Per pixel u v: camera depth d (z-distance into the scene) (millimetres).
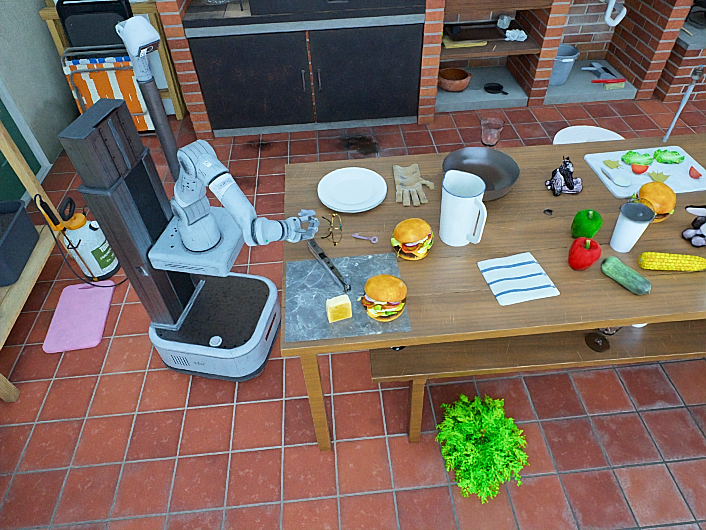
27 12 3082
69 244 2248
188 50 2933
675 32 3266
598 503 1646
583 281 1368
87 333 2183
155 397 1977
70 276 2479
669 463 1733
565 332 1605
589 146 1848
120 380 2038
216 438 1847
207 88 3118
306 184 1728
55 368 2089
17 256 2168
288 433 1853
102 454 1815
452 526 1609
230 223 1751
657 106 3534
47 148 3176
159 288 1760
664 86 3528
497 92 3587
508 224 1545
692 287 1339
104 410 1943
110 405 1958
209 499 1691
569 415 1872
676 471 1713
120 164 1473
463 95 3591
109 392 2000
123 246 1600
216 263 1618
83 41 3103
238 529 1621
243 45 2946
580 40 3835
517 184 1692
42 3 3260
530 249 1462
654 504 1639
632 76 3621
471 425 1626
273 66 3055
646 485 1683
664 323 1620
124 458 1804
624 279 1321
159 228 1715
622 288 1343
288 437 1842
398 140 3307
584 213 1441
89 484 1739
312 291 1364
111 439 1856
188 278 1964
